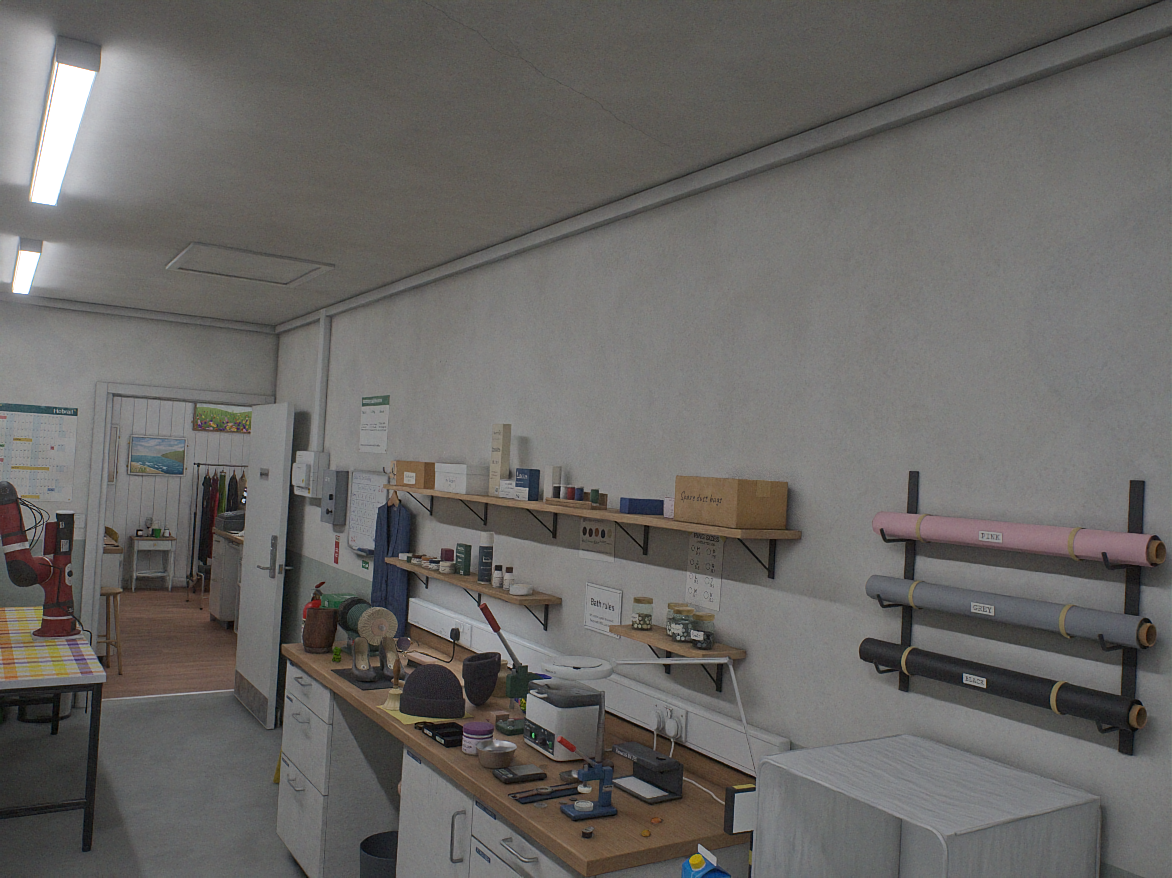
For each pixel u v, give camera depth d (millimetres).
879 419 2187
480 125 2485
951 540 1916
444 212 3384
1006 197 1945
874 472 2190
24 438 5969
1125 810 1674
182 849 4081
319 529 5721
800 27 1846
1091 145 1799
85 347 6147
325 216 3537
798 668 2353
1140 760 1657
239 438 11896
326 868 3570
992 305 1957
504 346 3806
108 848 4050
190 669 7351
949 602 1905
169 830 4274
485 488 3628
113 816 4397
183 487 11553
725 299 2673
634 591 2957
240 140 2715
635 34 1915
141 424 11298
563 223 3390
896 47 1908
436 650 4128
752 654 2494
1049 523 1824
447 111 2398
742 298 2612
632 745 2527
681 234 2863
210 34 2026
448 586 4117
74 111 2399
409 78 2202
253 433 6619
